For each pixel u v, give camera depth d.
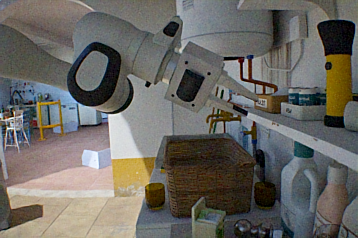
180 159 1.292
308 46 0.818
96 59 0.429
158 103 3.001
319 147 0.337
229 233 0.781
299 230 0.663
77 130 8.425
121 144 3.042
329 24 0.390
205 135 2.259
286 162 1.045
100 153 4.234
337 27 0.383
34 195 3.127
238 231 0.723
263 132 1.313
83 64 0.427
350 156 0.265
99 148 5.720
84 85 0.428
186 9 0.976
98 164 4.214
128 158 3.063
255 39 0.932
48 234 2.211
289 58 0.973
